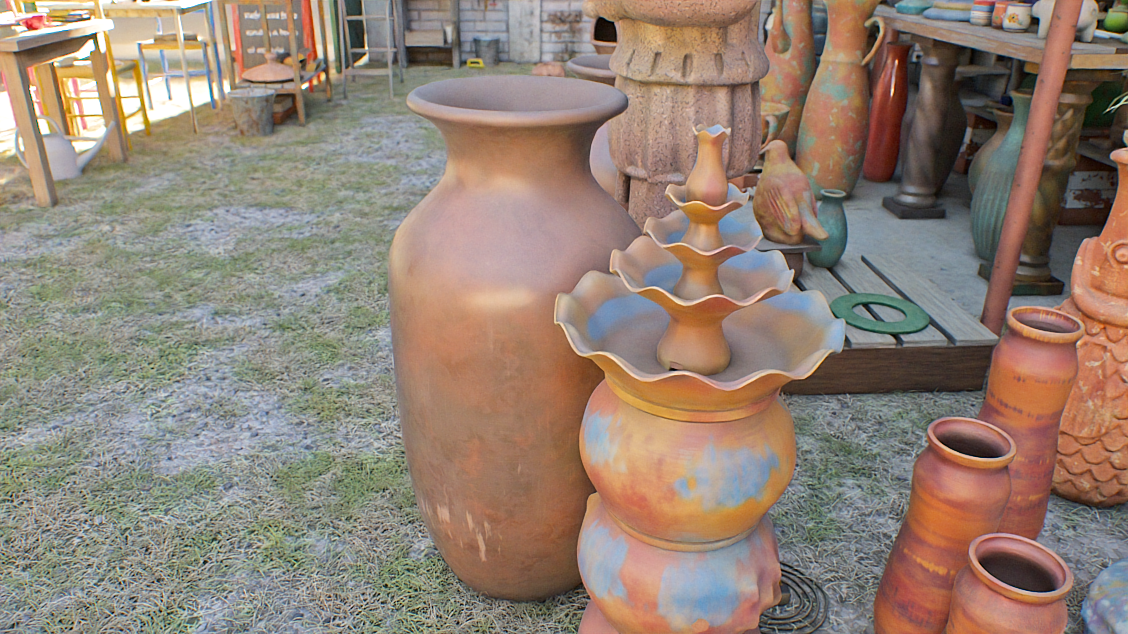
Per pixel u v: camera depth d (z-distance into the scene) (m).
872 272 2.624
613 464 1.053
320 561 1.612
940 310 2.358
